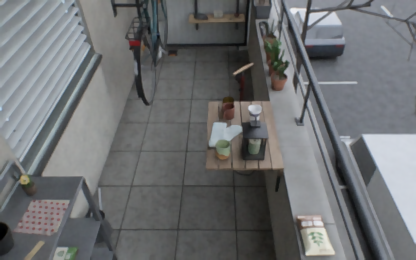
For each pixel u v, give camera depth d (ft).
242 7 13.235
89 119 8.422
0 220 4.867
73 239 5.974
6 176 5.052
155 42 10.970
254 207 8.398
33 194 5.191
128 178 9.173
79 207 7.863
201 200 8.578
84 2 8.176
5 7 5.530
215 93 12.119
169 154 9.834
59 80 7.228
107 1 9.847
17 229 4.741
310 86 6.548
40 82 6.392
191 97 11.964
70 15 7.627
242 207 8.403
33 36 6.275
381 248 3.766
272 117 7.272
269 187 8.273
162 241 7.750
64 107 7.097
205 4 13.172
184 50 14.562
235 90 12.241
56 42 7.086
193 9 13.329
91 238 5.980
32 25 6.150
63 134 7.040
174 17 13.572
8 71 5.423
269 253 7.488
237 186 8.904
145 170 9.381
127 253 7.554
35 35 6.316
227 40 14.211
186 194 8.731
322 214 5.512
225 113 7.144
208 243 7.687
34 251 4.485
